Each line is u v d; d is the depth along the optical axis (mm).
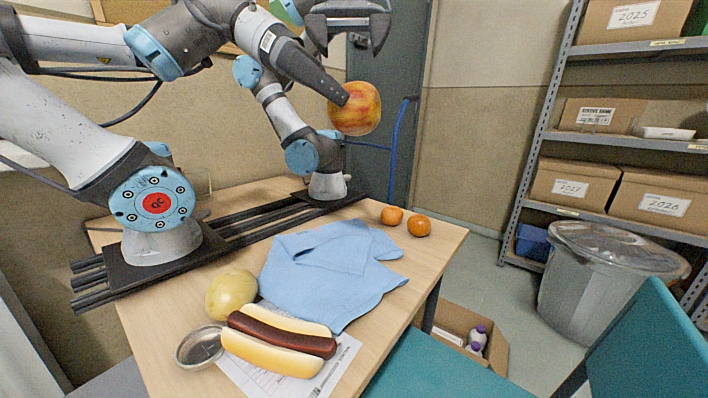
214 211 697
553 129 1538
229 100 835
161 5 631
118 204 281
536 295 1430
